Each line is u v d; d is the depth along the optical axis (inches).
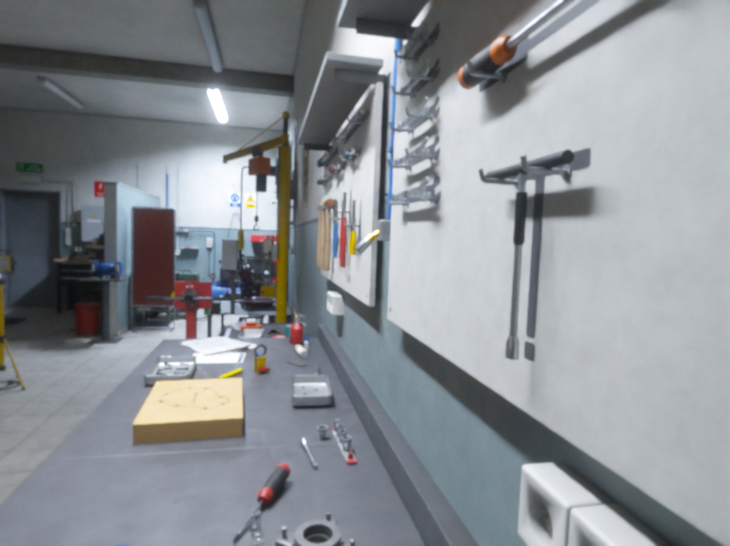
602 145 14.96
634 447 13.43
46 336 234.60
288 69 215.96
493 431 24.47
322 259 78.86
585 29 15.88
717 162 11.13
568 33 16.78
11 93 270.81
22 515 31.50
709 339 11.24
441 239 28.48
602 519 14.90
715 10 11.26
